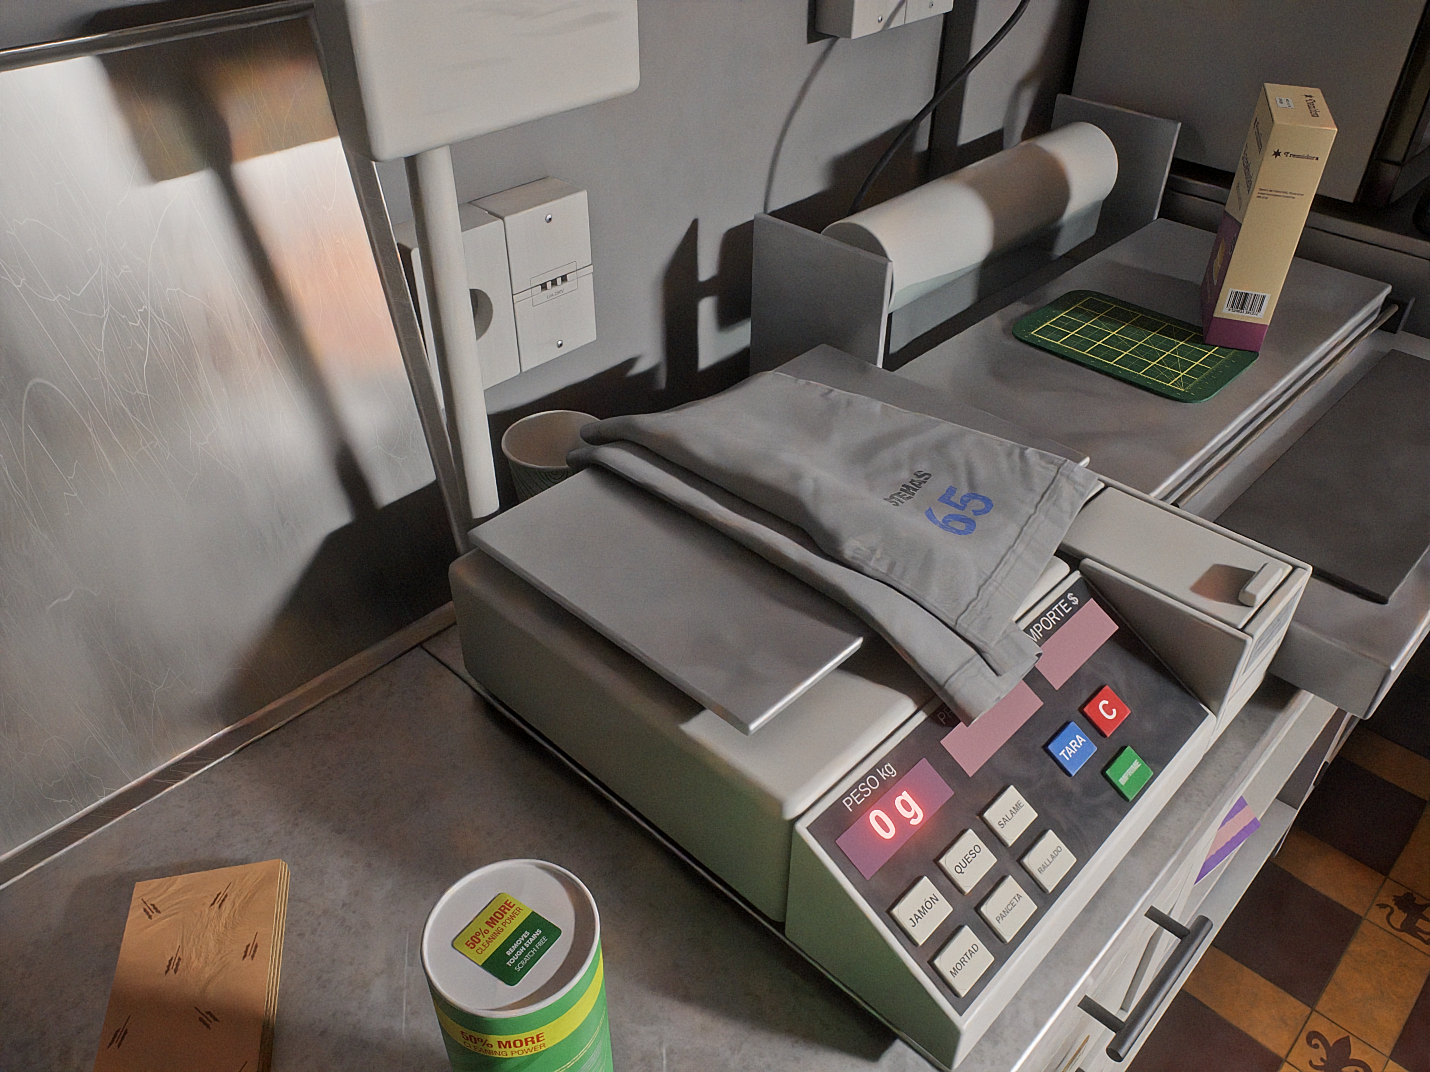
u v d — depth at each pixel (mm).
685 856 660
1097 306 1013
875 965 549
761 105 957
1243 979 1581
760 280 954
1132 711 661
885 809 567
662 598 642
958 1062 543
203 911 611
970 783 594
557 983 404
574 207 798
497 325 793
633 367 981
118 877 644
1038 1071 776
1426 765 1898
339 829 672
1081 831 604
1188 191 1182
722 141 941
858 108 1057
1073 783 618
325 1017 578
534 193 793
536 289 805
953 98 1130
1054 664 657
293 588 733
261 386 680
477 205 774
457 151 756
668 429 744
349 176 683
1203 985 1571
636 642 612
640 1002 586
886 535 658
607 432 773
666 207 926
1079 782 620
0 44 542
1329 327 991
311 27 642
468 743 727
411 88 536
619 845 665
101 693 662
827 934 569
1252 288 917
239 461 683
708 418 766
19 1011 579
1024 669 626
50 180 571
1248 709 758
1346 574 770
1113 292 1044
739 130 950
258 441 688
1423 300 1074
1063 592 691
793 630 621
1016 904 564
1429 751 1923
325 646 763
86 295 597
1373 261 1089
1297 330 986
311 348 696
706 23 871
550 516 703
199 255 633
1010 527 698
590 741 663
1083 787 619
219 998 571
